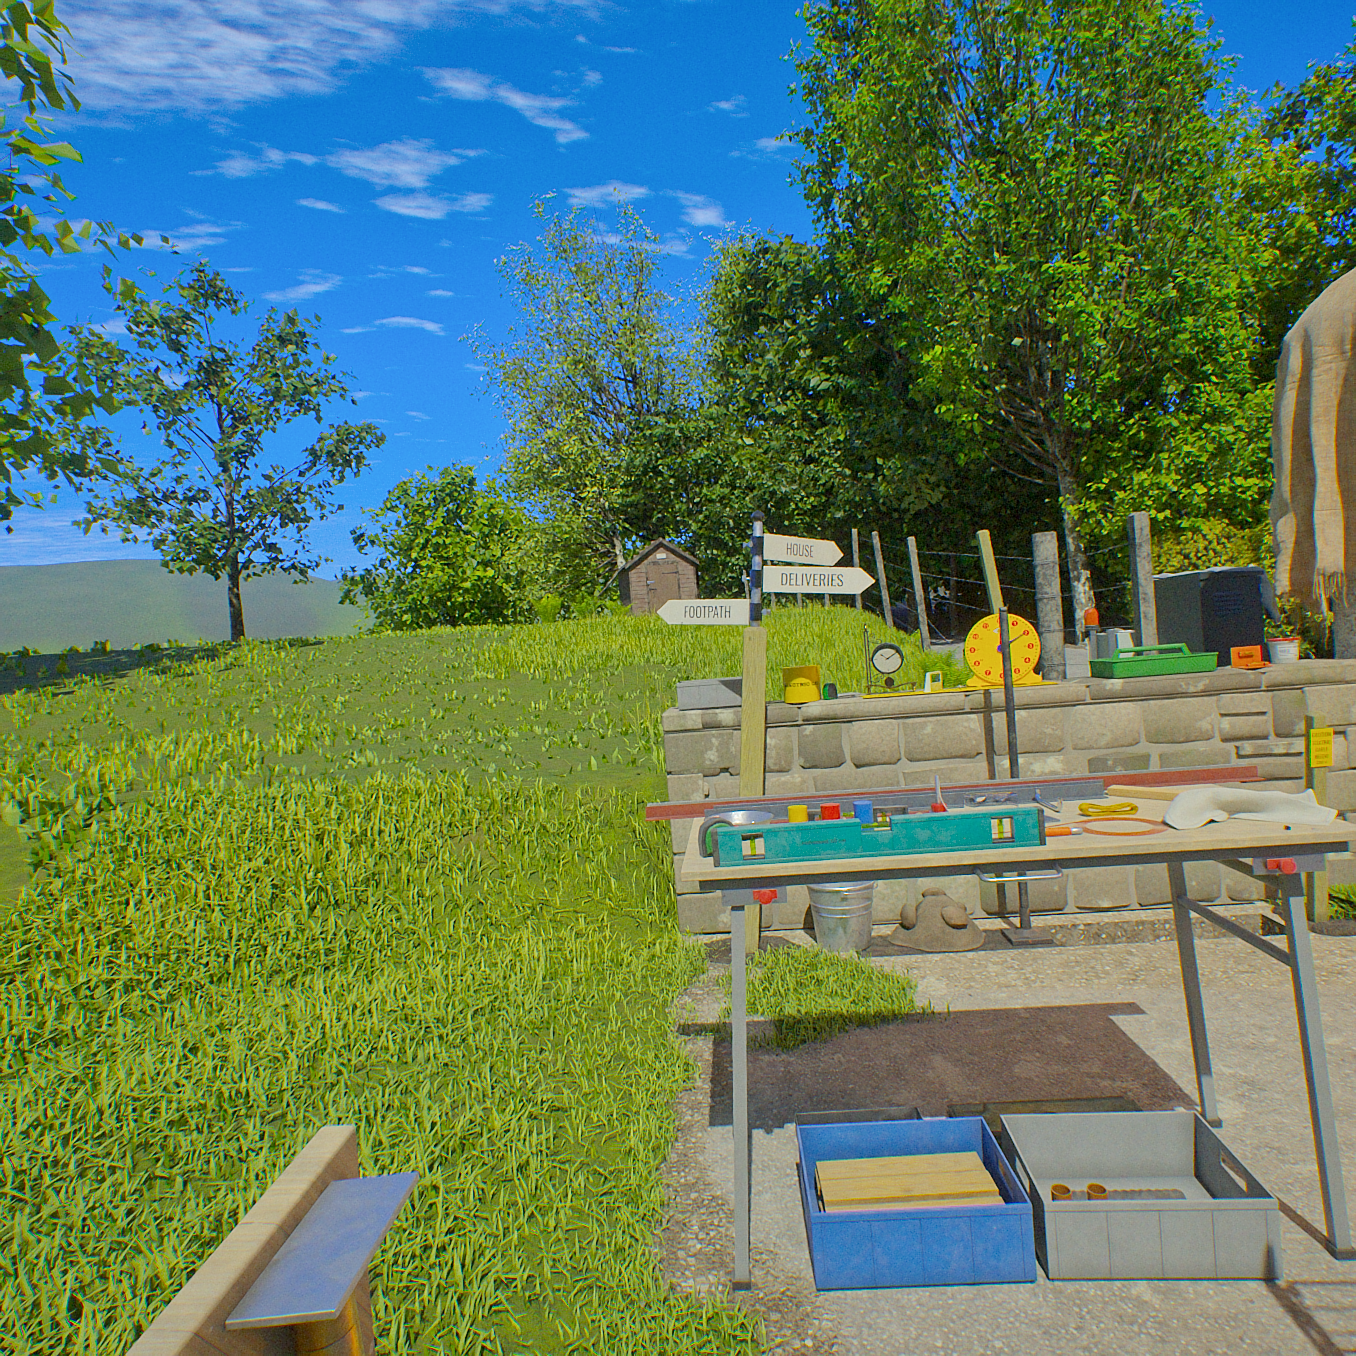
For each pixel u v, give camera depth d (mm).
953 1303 1568
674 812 2138
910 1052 2523
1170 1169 1854
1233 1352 1417
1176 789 1987
